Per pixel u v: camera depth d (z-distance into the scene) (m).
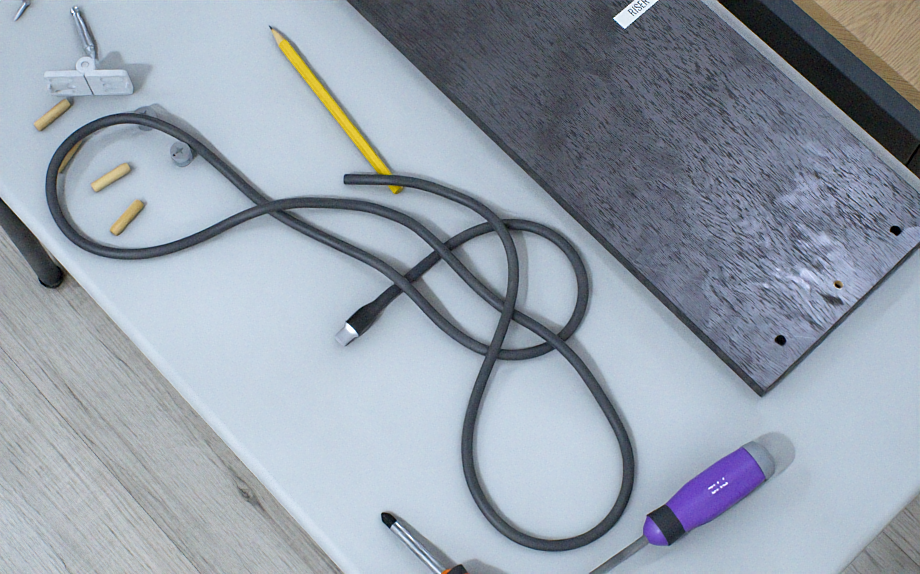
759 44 1.169
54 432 1.823
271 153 1.135
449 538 1.039
